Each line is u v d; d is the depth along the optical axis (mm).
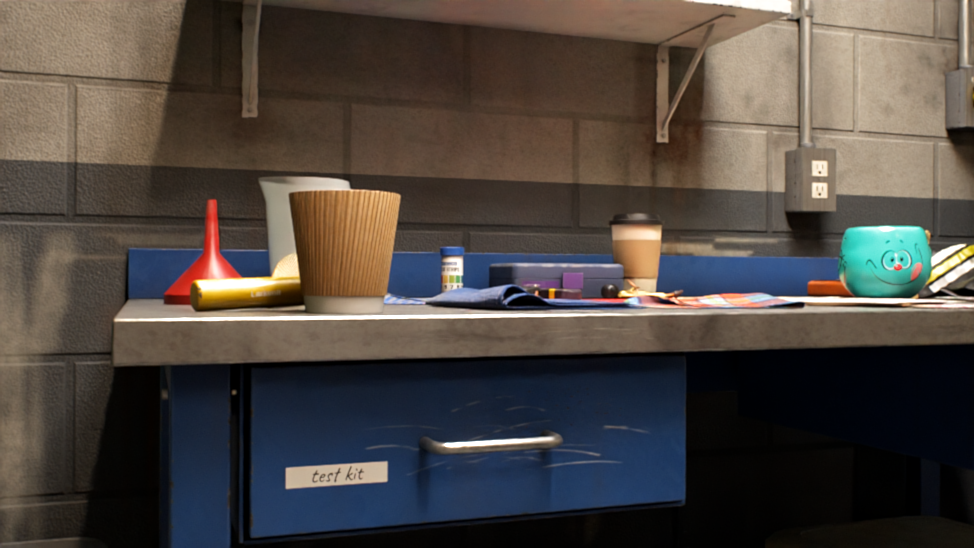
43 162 1363
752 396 1561
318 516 825
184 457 796
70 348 1375
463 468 870
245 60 1456
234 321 772
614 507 941
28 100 1357
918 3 1913
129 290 1386
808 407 1429
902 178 1898
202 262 1131
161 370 1339
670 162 1716
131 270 1387
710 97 1745
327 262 840
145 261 1393
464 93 1582
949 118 1923
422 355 826
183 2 1429
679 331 914
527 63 1621
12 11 1350
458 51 1578
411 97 1551
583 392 912
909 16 1905
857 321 987
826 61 1835
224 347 769
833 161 1773
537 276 1427
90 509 1384
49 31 1366
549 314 869
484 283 1574
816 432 1411
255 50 1388
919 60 1913
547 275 1433
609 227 1674
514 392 887
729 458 1758
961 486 1949
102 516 1389
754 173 1778
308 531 822
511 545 1609
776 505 1794
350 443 834
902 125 1898
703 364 1659
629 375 929
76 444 1378
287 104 1482
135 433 1405
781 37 1799
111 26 1395
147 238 1411
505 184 1607
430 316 829
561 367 904
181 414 795
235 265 1437
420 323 825
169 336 754
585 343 880
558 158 1640
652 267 1513
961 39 1928
